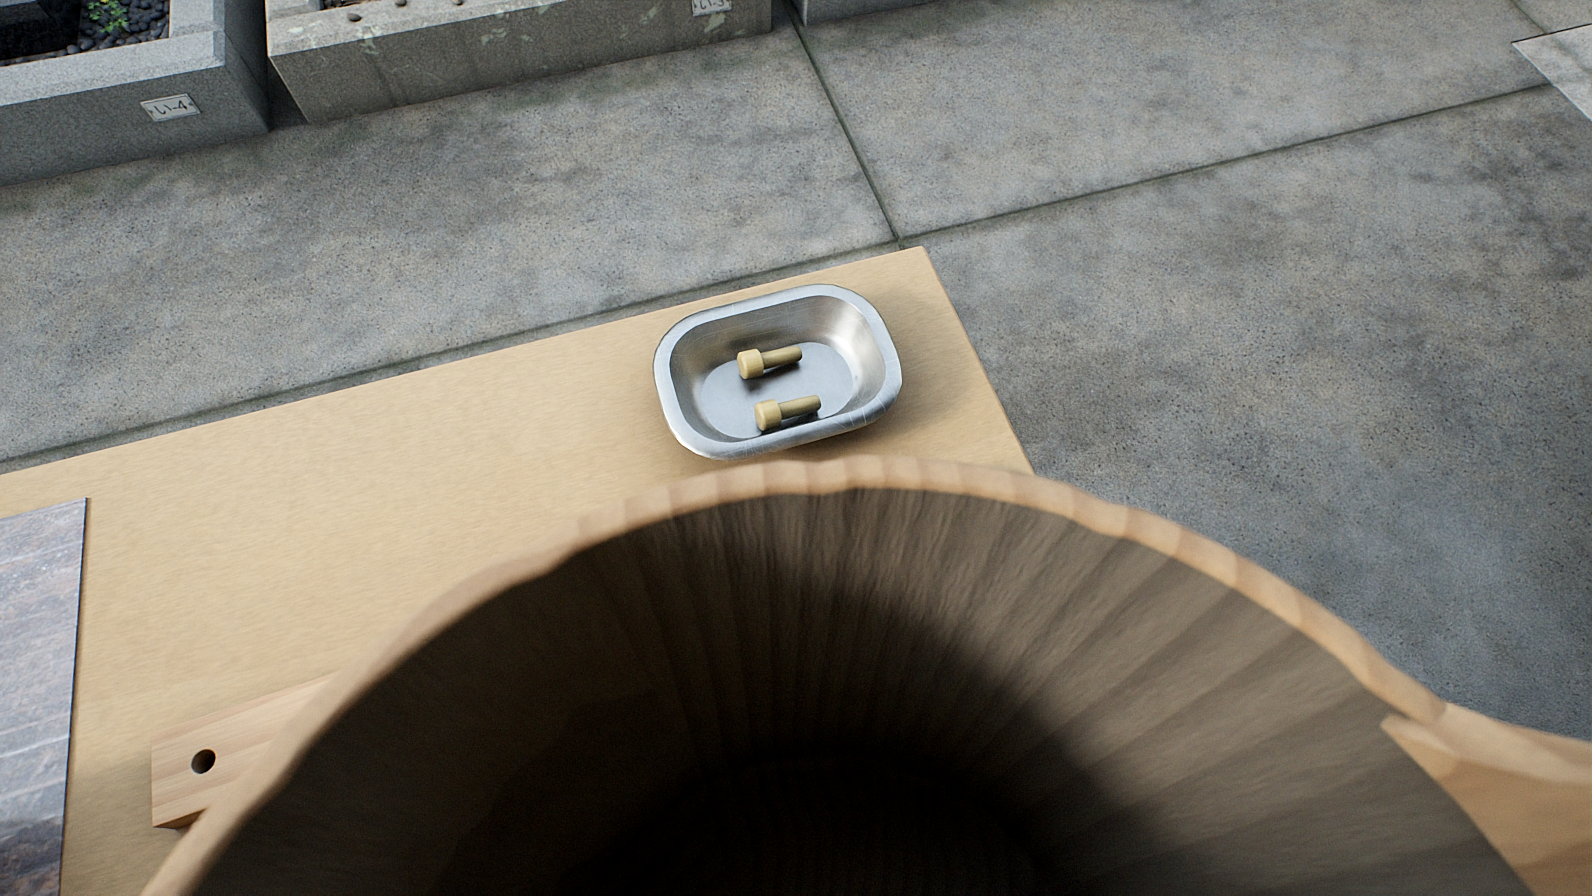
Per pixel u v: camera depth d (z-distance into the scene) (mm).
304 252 1445
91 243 1444
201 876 120
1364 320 1430
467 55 1565
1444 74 1721
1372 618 1191
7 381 1317
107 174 1517
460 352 1364
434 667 142
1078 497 149
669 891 295
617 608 167
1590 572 1230
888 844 304
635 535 148
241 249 1445
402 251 1450
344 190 1511
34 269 1417
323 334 1370
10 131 1423
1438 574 1223
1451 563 1231
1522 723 1129
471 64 1582
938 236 1491
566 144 1573
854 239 1483
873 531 165
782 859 301
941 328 427
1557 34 1787
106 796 319
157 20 1522
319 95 1539
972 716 246
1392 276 1475
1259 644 150
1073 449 1304
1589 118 1673
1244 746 170
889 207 1519
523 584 142
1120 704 195
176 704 335
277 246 1450
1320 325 1423
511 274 1433
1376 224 1530
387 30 1483
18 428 1280
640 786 265
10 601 352
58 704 333
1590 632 1188
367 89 1559
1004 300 1430
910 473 150
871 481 150
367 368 1342
